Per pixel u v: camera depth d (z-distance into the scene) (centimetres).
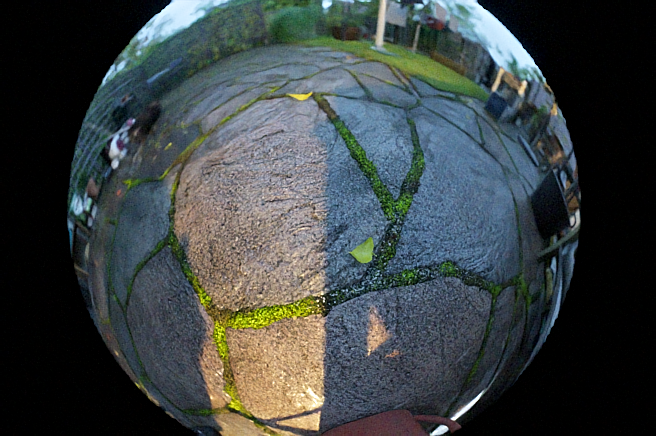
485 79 323.6
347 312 25.9
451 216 34.0
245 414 10.6
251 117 54.8
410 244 31.4
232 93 72.8
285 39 275.1
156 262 28.4
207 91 88.6
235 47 274.4
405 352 20.9
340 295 27.4
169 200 37.9
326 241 32.4
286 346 22.7
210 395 11.9
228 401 12.5
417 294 26.5
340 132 47.1
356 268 29.8
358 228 33.5
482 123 65.2
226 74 111.8
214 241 32.3
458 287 25.9
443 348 19.5
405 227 33.2
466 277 26.3
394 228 33.3
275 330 24.1
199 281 27.7
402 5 91.2
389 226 33.7
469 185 38.6
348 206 35.9
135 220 34.5
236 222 34.4
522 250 25.6
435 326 22.7
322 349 22.5
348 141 45.0
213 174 41.6
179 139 54.9
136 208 37.2
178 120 68.5
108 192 48.1
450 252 29.9
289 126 49.9
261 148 45.3
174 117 74.0
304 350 22.4
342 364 20.8
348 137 45.6
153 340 15.7
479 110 79.3
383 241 32.3
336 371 20.0
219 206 36.4
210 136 51.5
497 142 56.3
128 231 32.1
